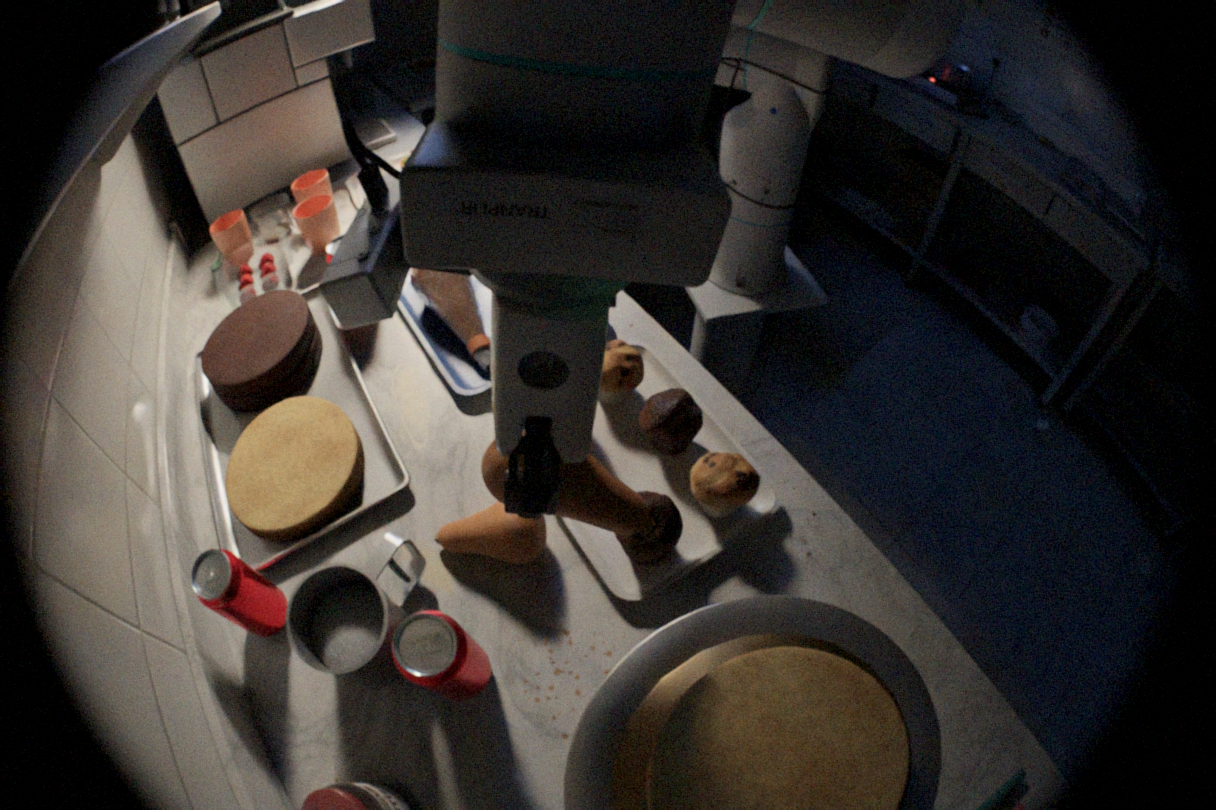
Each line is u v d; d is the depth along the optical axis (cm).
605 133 14.2
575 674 48.1
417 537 56.8
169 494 49.8
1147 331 141.2
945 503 156.1
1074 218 129.9
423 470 62.1
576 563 55.4
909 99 167.9
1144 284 144.0
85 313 42.5
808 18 17.9
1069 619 124.2
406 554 55.5
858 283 223.9
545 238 15.2
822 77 52.3
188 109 76.8
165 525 47.1
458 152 13.7
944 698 43.7
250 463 58.1
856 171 254.6
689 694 33.7
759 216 71.9
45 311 32.5
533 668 48.4
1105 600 125.3
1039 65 145.3
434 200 13.8
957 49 179.1
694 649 38.7
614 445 64.0
